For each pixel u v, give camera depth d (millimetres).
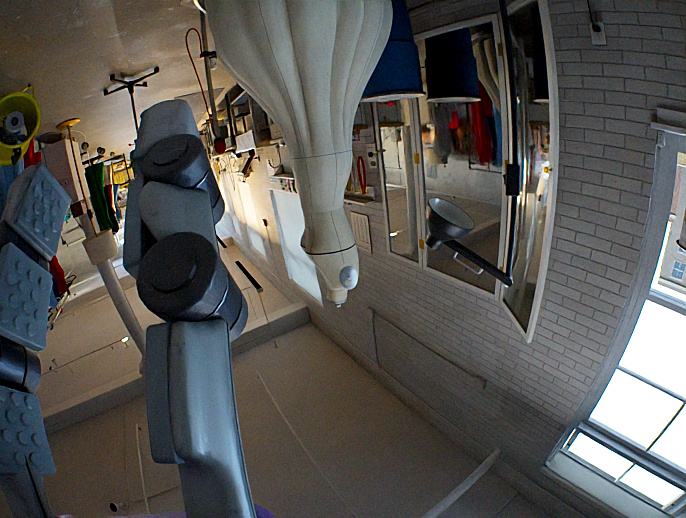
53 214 51
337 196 1212
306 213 1281
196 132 59
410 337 3021
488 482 2549
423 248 2336
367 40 858
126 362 4866
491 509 2260
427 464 2901
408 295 2837
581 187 1229
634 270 1112
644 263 1132
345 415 3683
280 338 5318
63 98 1273
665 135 819
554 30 945
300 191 1243
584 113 1053
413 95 1657
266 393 4131
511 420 2196
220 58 935
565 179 1288
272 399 3720
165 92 2416
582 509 1658
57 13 448
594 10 727
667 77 629
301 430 3508
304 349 4985
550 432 1857
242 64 835
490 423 2439
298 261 5223
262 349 5072
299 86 914
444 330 2573
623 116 897
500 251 1750
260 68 853
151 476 2730
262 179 5218
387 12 878
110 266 3394
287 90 902
